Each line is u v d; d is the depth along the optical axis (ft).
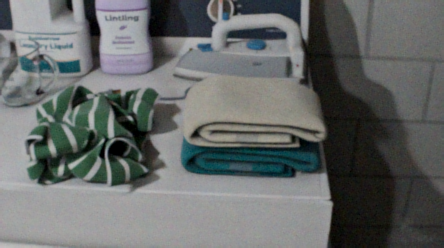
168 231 3.111
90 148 3.122
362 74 5.510
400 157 5.929
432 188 6.089
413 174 6.020
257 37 4.538
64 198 3.054
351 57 5.438
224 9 4.463
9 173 3.174
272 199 2.995
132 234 3.140
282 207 2.981
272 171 3.111
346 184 6.134
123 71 4.271
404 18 5.201
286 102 3.158
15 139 3.495
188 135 3.048
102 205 3.057
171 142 3.467
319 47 5.408
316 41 5.381
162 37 4.590
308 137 3.054
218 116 3.018
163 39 4.591
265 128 3.029
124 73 4.280
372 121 5.753
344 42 5.365
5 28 4.782
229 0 4.460
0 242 3.196
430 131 5.757
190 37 4.573
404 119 5.714
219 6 4.431
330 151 5.947
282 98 3.200
